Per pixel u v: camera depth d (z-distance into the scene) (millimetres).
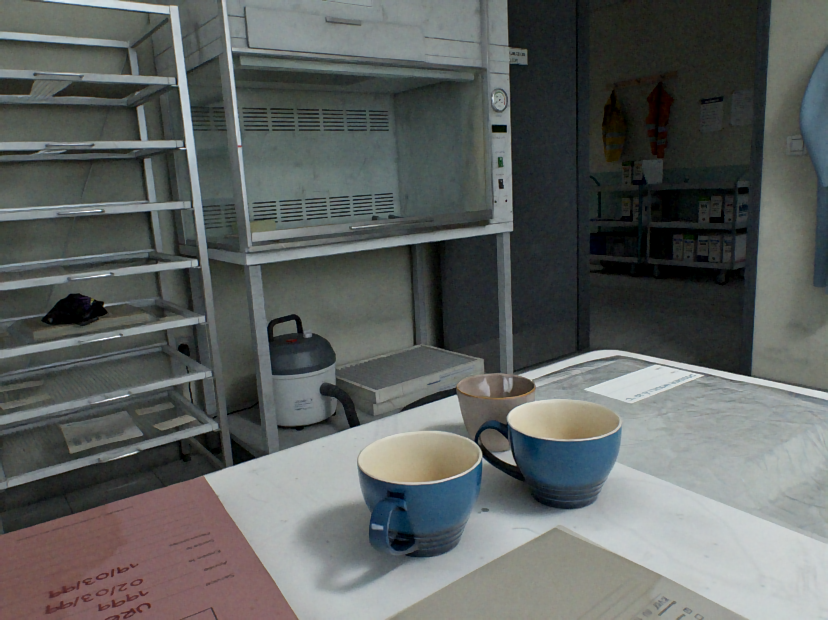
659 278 6023
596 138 6914
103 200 2271
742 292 5191
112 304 2309
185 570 487
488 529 558
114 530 551
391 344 3127
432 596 465
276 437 2067
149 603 451
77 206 2201
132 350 2371
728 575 477
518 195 3257
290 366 2252
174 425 2115
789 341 2781
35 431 2137
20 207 2122
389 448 580
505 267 2602
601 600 450
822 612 432
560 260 3518
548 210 3407
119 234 2317
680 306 4807
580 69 3466
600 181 6962
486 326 3237
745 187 5744
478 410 694
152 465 2486
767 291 2820
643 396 754
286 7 1894
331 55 1971
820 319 2667
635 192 6642
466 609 451
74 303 1898
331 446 755
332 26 1978
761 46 2665
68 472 2306
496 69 2424
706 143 5963
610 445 560
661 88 6171
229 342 2622
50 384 2243
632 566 484
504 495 615
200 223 1960
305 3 1928
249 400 2709
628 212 6209
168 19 1852
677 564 494
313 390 2298
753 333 2900
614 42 6551
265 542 557
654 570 488
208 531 542
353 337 2987
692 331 4072
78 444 1993
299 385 2273
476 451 545
